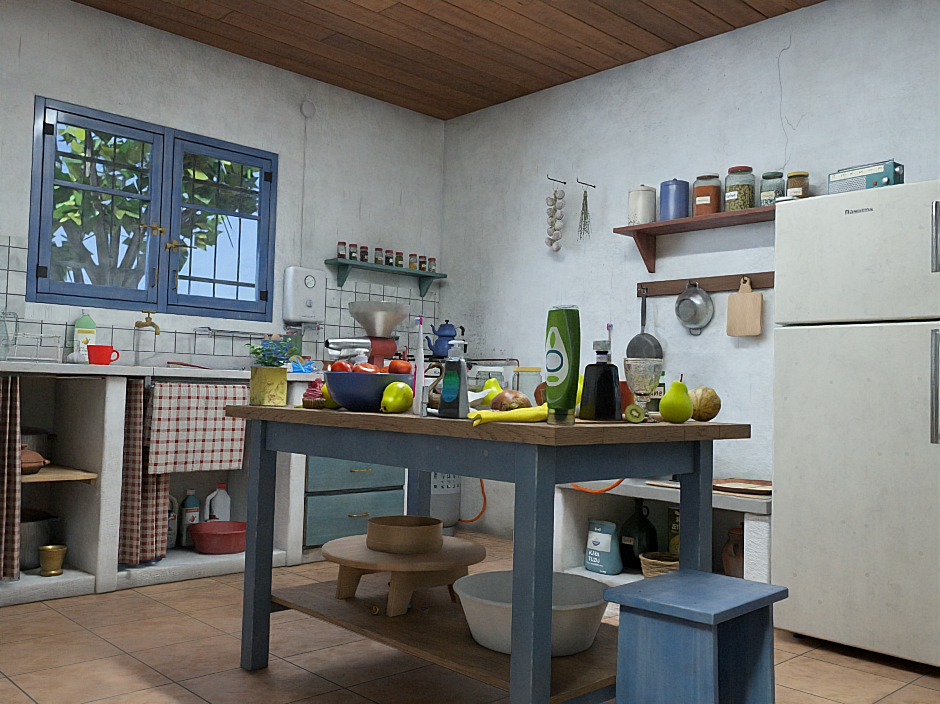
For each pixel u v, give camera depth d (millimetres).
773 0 3626
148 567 3479
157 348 4067
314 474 3953
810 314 2901
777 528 2948
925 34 3323
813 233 2908
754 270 3785
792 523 2910
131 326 3992
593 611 2011
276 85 4538
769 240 3740
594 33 3995
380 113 5013
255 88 4452
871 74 3462
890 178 2951
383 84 4744
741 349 3810
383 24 3965
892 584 2671
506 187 4926
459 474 1900
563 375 1718
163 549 3487
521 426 1693
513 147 4903
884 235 2740
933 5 3308
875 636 2700
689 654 1676
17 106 3672
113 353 3914
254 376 2538
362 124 4923
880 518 2706
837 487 2807
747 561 3118
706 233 3968
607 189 4399
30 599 3153
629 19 3840
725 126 3927
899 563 2659
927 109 3301
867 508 2736
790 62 3715
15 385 3114
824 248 2878
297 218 4617
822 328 2869
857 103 3496
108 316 3920
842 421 2806
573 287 4529
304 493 3945
